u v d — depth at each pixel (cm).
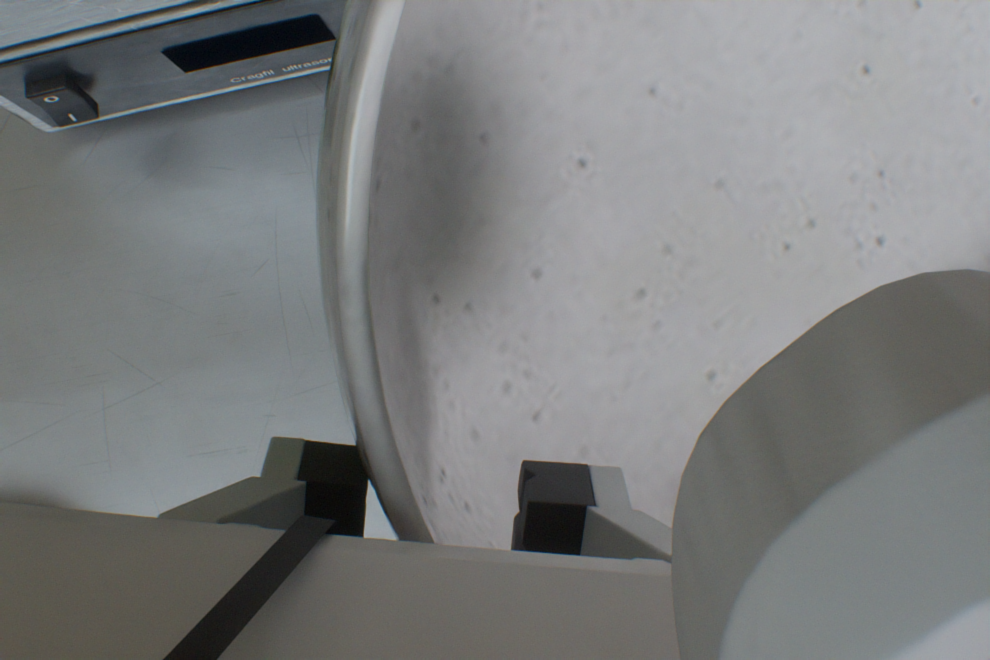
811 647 5.8
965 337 6.3
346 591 15.9
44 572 15.6
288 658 14.6
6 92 51.2
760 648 6.0
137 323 56.1
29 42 47.8
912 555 5.7
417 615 15.6
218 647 13.0
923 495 5.7
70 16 46.2
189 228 56.3
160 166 56.9
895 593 5.7
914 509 5.7
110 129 57.4
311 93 56.3
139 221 56.7
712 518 6.7
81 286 56.7
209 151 56.6
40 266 57.1
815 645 5.8
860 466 5.9
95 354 56.3
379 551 16.9
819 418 6.4
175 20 47.9
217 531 17.0
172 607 15.2
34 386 56.5
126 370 56.0
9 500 56.0
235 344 55.4
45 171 57.7
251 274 55.7
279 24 49.5
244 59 51.9
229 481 54.7
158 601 15.3
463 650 15.1
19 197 57.7
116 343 56.2
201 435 55.1
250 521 19.5
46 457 56.0
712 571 6.5
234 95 56.8
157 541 16.5
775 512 6.1
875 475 5.8
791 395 6.8
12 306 57.1
